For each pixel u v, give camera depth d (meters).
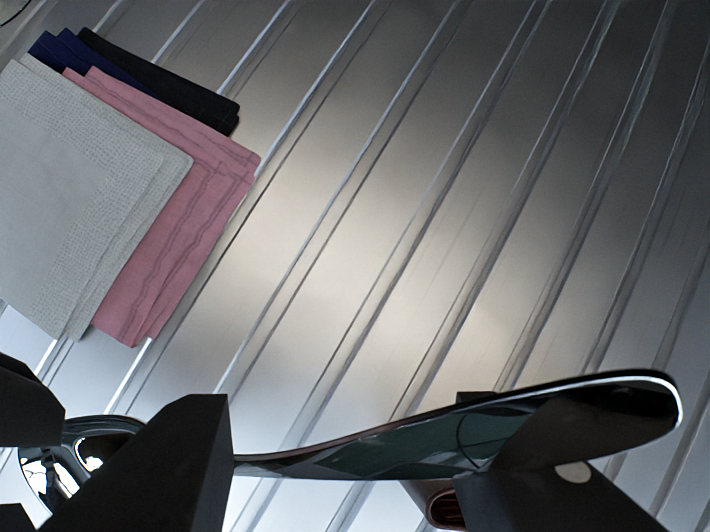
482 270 0.294
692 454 0.283
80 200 0.243
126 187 0.247
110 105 0.255
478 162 0.289
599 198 0.299
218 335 0.260
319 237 0.285
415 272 0.277
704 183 0.309
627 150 0.304
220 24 0.282
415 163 0.285
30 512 0.236
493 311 0.279
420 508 0.193
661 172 0.305
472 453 0.103
